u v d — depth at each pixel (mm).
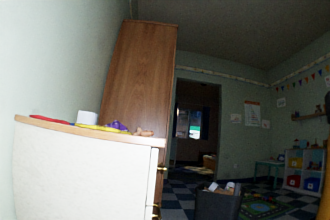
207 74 3224
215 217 873
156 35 1405
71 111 750
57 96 594
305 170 1634
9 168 293
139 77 1297
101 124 1187
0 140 266
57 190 307
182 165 5187
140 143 346
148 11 2187
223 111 3088
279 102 2946
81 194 315
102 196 320
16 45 290
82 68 811
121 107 1231
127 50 1341
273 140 3007
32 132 329
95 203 314
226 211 842
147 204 331
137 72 1305
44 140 330
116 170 339
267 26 1976
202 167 4956
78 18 620
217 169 2846
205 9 1996
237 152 2938
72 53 660
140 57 1338
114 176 335
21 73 343
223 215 845
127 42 1360
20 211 266
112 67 1294
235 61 3354
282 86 2854
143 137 350
